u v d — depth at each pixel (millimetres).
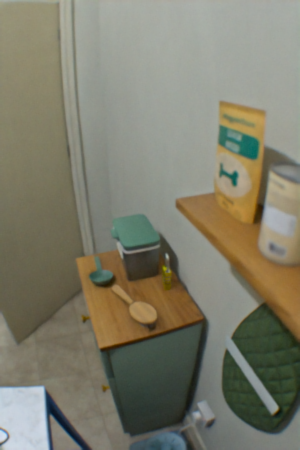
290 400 372
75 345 1633
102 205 1883
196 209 449
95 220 1920
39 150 1439
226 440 727
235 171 393
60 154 1584
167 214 926
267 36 317
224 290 648
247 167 369
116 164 1525
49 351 1583
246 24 346
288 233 293
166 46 643
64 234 1792
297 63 287
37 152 1431
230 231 388
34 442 461
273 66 334
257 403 439
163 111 776
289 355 366
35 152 1419
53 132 1486
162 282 867
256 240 365
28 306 1634
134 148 1136
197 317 739
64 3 1138
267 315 418
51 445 480
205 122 576
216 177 453
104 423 1173
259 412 433
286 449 412
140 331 708
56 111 1454
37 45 1167
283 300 264
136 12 760
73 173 1702
